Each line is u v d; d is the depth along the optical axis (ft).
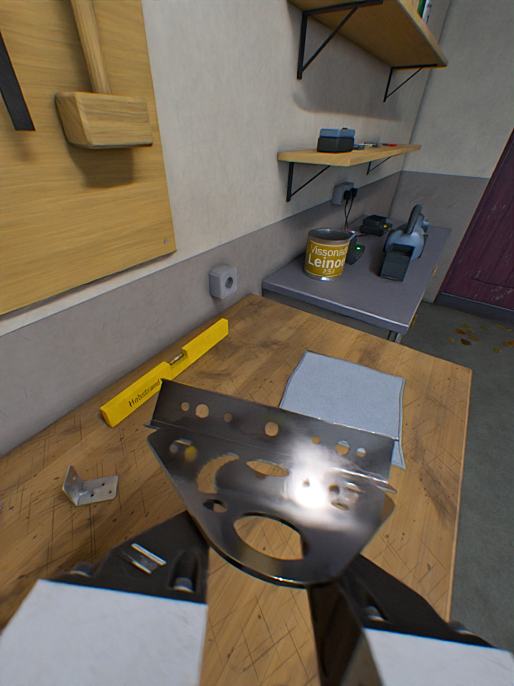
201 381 2.293
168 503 1.554
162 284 2.325
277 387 2.261
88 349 1.983
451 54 6.565
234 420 0.779
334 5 2.408
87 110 1.259
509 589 3.553
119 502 1.552
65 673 0.185
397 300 3.322
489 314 8.879
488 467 4.832
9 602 1.223
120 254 1.865
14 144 1.264
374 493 0.630
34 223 1.425
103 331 2.030
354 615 0.270
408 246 3.850
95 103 1.274
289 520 0.410
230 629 1.173
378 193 6.933
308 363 2.488
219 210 2.578
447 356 7.178
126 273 2.024
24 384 1.715
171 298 2.465
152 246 2.047
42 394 1.828
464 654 0.249
